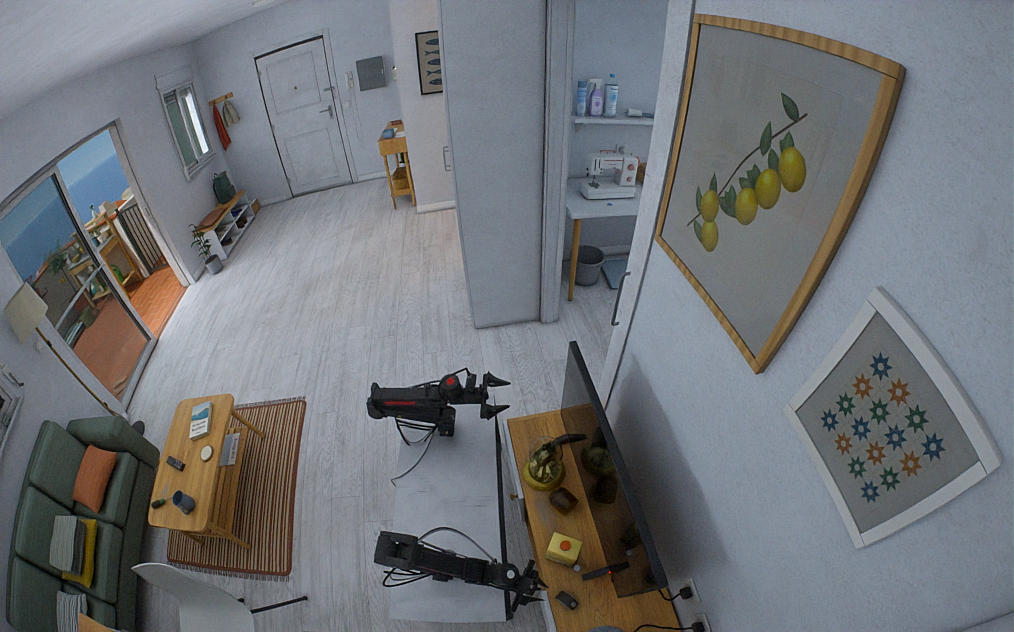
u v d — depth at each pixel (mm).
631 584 791
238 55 2627
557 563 1056
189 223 2838
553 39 1263
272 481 1641
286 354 2309
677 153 658
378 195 4051
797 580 443
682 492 885
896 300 287
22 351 682
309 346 2367
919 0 114
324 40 2939
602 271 2960
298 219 3759
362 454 1827
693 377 791
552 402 2097
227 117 3037
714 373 706
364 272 2963
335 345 2379
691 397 808
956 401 196
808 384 431
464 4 1111
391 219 3603
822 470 401
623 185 2256
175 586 711
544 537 1120
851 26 220
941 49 124
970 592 120
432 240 3286
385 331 2478
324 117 3639
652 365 995
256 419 1911
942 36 114
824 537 399
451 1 1089
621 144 2391
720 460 705
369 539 1503
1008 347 138
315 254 3196
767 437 553
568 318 2576
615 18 1718
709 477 751
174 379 2073
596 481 1018
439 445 1328
